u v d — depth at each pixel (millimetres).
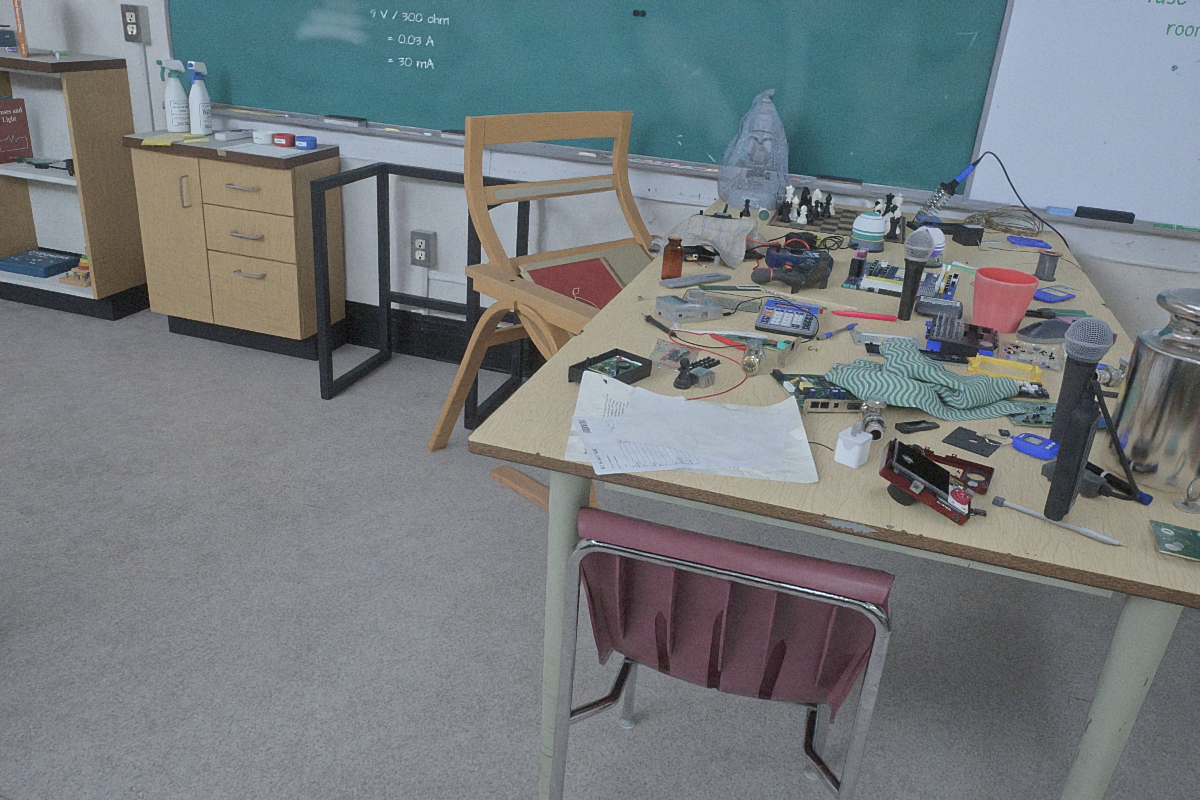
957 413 1300
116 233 3336
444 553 2184
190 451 2546
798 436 1174
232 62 3103
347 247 3242
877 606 1041
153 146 2951
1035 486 1114
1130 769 1706
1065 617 2131
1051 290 1917
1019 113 2455
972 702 1842
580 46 2746
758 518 1111
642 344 1466
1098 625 2112
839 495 1058
